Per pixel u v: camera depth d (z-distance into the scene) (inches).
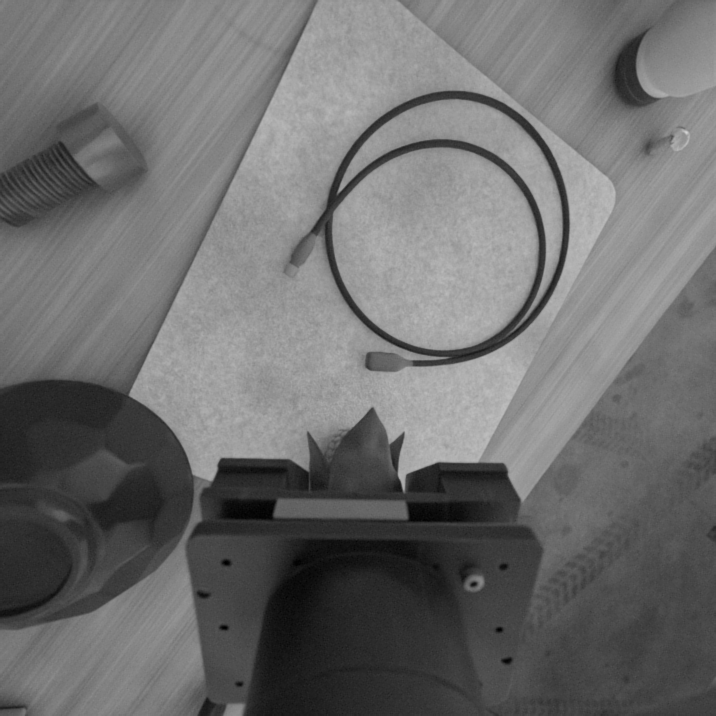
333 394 10.19
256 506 5.37
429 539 4.80
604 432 58.47
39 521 7.11
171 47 8.20
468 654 4.44
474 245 10.39
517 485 12.25
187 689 10.81
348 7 8.72
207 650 5.43
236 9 8.36
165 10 8.08
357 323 10.01
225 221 8.88
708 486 65.55
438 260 10.23
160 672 10.54
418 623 4.20
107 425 8.12
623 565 64.16
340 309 9.85
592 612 64.33
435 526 4.98
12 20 7.59
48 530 7.17
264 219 9.06
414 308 10.30
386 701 3.47
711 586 69.89
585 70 10.42
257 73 8.64
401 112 9.24
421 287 10.24
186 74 8.34
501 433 11.78
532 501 57.52
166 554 9.47
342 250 9.60
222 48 8.41
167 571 10.11
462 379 10.99
